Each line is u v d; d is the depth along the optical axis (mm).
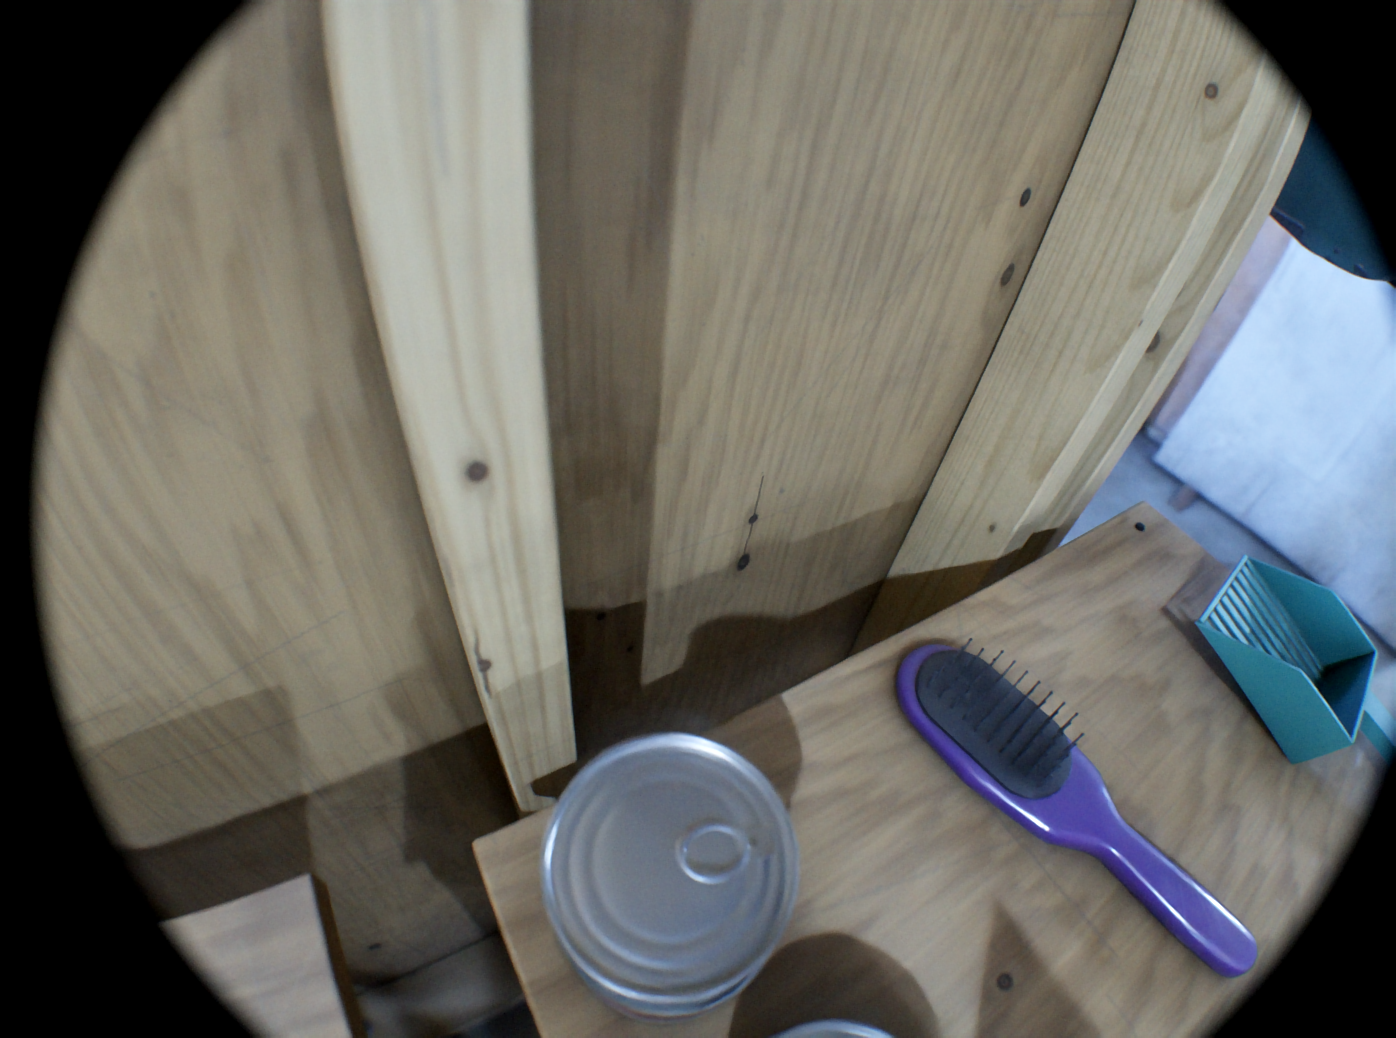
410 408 155
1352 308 1322
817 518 486
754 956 181
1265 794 320
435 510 180
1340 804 316
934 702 318
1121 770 323
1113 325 373
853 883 266
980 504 508
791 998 230
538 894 245
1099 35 302
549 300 250
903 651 363
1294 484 1591
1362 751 346
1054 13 278
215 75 141
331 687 325
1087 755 328
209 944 174
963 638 377
